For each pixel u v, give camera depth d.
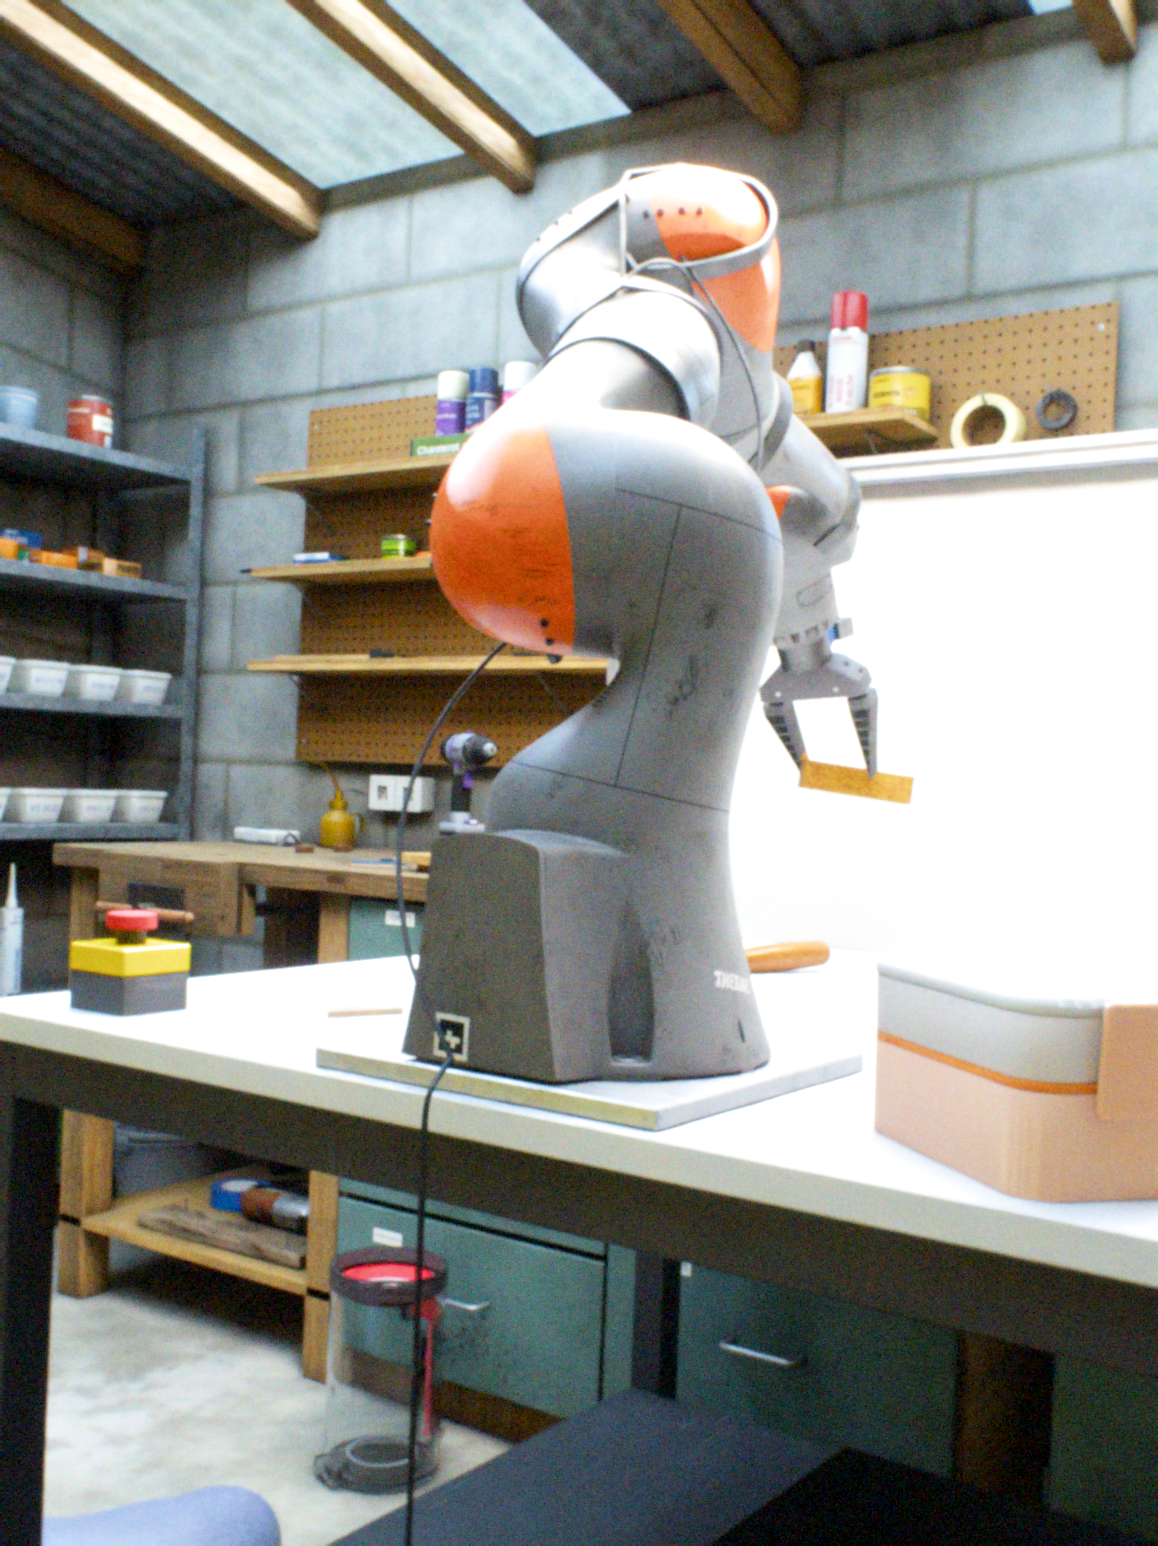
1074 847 1.848
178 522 3.845
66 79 3.077
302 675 3.430
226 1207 3.150
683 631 1.042
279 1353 2.833
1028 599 1.884
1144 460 1.797
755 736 2.097
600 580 1.038
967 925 1.922
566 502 1.030
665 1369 2.114
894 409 2.568
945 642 1.944
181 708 3.731
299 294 3.623
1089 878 1.837
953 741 1.936
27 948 3.816
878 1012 0.948
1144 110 2.552
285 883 2.717
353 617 3.455
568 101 3.142
